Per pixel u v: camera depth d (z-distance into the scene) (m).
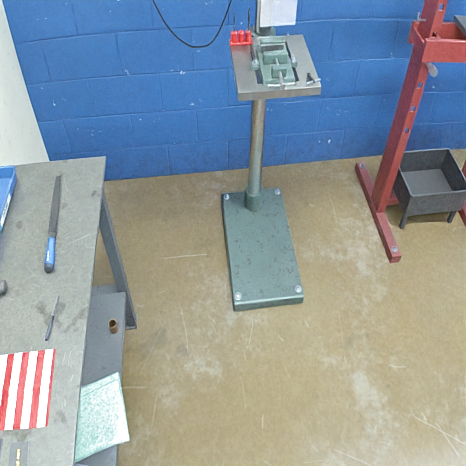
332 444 1.806
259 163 2.276
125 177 2.696
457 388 1.940
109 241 1.705
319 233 2.468
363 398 1.921
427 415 1.872
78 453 1.519
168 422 1.852
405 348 2.062
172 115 2.451
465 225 2.506
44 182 1.436
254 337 2.086
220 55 2.255
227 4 2.089
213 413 1.876
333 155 2.808
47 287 1.199
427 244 2.431
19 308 1.158
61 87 2.250
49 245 1.254
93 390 1.657
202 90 2.373
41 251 1.271
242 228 2.402
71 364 1.070
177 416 1.867
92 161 1.497
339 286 2.261
